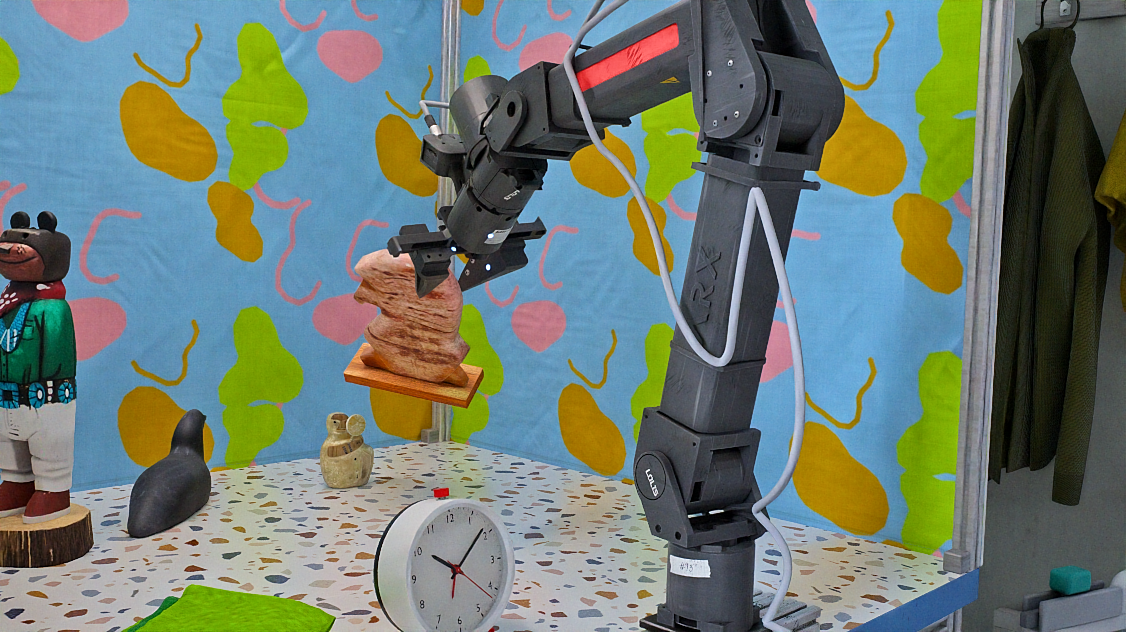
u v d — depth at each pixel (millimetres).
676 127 1227
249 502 1141
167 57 1204
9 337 912
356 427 1215
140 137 1187
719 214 702
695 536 713
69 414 940
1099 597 1310
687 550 726
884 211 1051
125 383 1194
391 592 731
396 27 1428
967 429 982
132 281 1192
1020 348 1715
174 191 1220
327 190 1367
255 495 1172
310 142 1345
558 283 1364
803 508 1122
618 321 1295
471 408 1487
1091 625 1316
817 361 1107
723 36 674
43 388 917
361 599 851
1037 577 1845
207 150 1246
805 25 714
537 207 1387
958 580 959
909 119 1031
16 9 1086
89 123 1146
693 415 724
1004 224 1766
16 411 918
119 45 1164
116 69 1163
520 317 1414
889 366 1051
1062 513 1814
